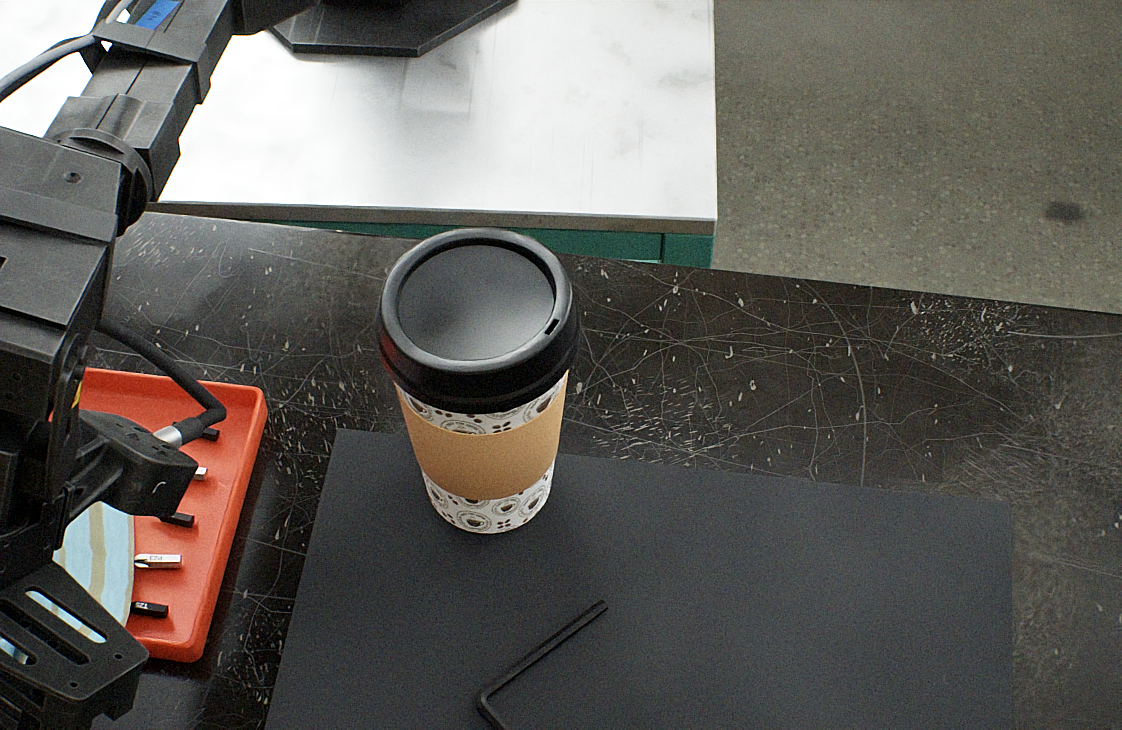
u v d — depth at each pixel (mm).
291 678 752
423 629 768
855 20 2167
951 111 2072
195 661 761
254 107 1046
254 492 815
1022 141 2044
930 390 855
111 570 777
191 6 704
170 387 834
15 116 1042
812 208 1973
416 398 687
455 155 1023
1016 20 2175
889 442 836
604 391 853
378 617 771
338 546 793
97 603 604
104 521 796
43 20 1095
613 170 1017
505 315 691
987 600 779
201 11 701
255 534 801
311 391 851
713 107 1050
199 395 706
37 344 531
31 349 528
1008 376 861
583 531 799
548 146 1028
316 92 1054
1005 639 767
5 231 559
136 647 589
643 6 1105
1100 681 759
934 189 1994
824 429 840
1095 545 802
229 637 768
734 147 2029
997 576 787
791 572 787
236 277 894
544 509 806
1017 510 813
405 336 678
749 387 855
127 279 892
